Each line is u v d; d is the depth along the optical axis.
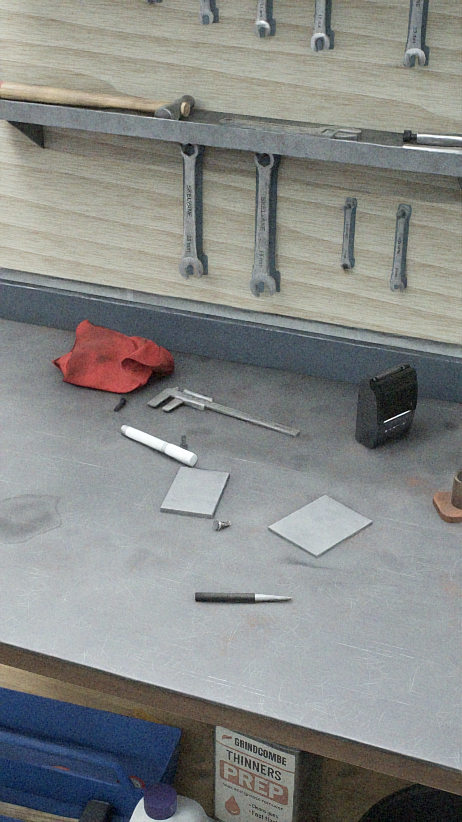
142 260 1.933
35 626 1.377
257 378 1.914
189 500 1.593
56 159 1.904
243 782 1.939
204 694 1.282
